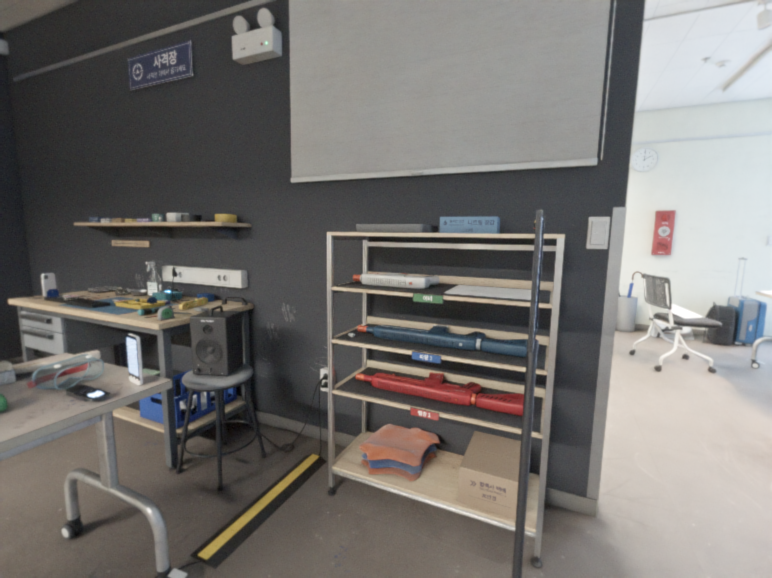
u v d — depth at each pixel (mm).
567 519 1564
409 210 1775
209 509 1590
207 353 1748
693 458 2019
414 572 1306
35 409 951
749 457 2036
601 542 1448
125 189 2629
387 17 1698
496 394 1490
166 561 1204
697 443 2169
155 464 1895
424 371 1790
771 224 4292
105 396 1007
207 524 1508
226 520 1530
